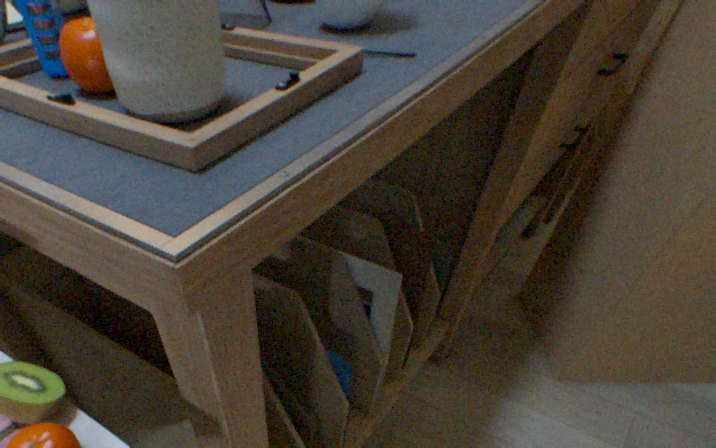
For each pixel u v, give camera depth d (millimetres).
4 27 375
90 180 252
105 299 863
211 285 232
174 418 650
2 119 310
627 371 1269
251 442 461
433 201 1101
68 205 237
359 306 842
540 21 451
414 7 446
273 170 251
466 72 365
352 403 1079
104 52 275
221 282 237
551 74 779
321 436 996
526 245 1747
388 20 425
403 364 1133
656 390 1282
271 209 241
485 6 431
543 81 791
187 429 647
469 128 950
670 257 972
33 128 300
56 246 274
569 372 1286
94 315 950
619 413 1239
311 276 865
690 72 934
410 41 384
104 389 793
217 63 281
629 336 1160
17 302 754
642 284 1029
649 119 1025
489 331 1459
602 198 1155
